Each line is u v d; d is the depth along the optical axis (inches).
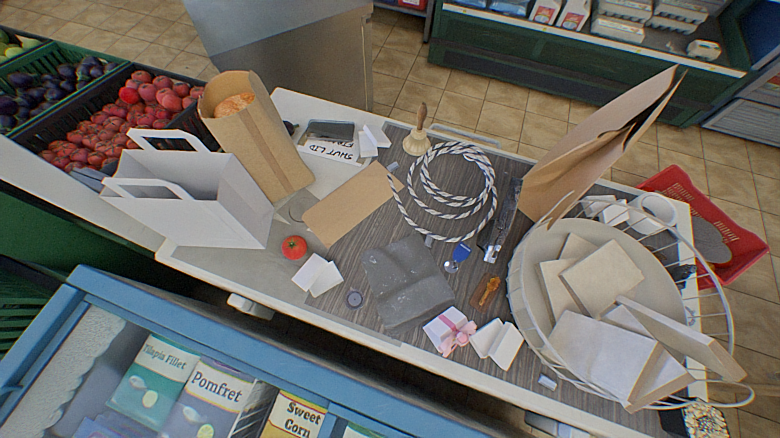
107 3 104.93
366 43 54.90
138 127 40.05
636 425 22.70
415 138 32.20
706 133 80.95
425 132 32.45
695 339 18.73
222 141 21.40
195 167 24.11
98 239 39.88
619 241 28.39
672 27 73.91
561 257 27.52
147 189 24.41
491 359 24.68
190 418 29.97
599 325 21.40
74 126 39.78
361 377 29.56
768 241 67.02
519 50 78.02
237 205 23.35
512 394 23.64
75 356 28.81
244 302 27.47
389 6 90.31
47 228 33.89
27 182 20.66
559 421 25.45
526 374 24.21
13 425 25.24
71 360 28.54
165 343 34.53
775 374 53.53
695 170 75.46
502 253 28.74
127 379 32.86
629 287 25.42
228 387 31.37
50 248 34.79
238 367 25.82
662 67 69.73
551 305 25.03
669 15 72.61
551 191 26.63
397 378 54.50
